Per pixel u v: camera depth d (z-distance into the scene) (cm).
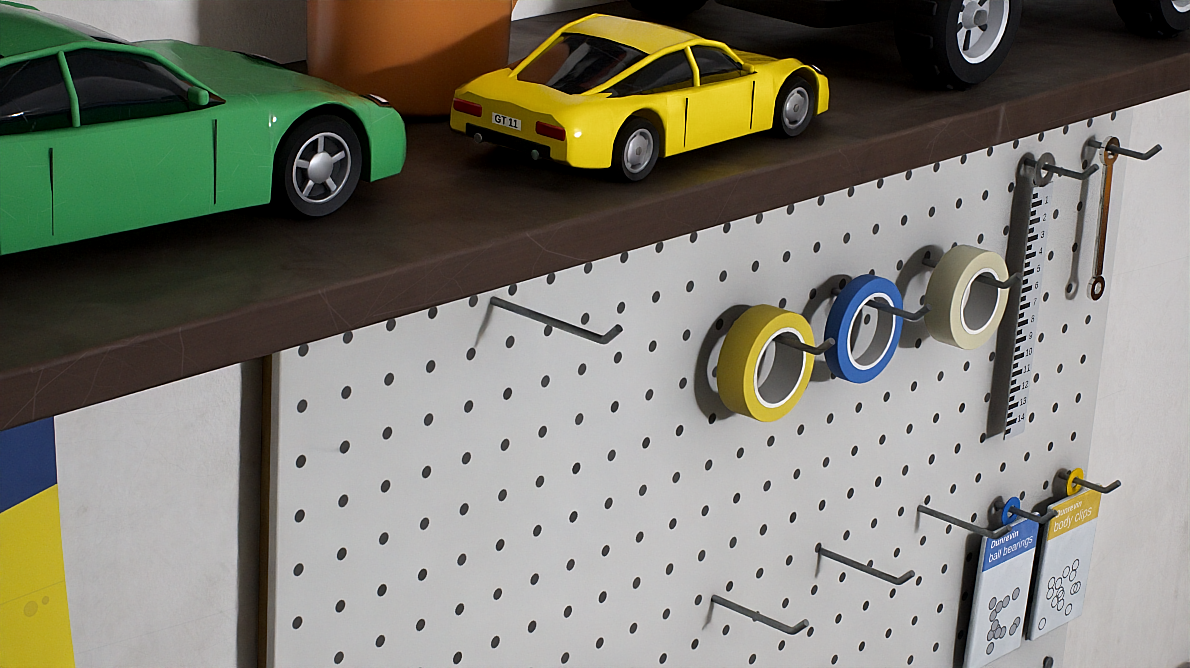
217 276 84.6
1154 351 173.1
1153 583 181.9
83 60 83.6
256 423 114.9
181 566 113.9
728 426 136.7
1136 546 178.5
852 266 141.2
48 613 108.5
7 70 82.1
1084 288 159.8
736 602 141.5
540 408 125.3
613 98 95.6
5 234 82.1
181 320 80.7
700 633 139.8
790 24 122.0
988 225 150.0
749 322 132.3
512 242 90.3
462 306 119.4
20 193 82.1
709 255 131.7
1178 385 176.9
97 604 110.9
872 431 146.8
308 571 116.5
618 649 134.9
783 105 102.7
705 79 98.9
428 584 122.7
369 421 116.9
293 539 115.3
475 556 124.6
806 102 103.9
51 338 78.6
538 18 120.3
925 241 145.7
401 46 101.6
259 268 85.6
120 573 111.4
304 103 88.9
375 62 101.9
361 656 120.6
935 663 158.6
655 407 131.8
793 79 103.0
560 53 98.5
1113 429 171.8
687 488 135.6
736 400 132.5
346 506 117.2
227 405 113.4
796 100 103.4
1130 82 117.8
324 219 90.8
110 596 111.3
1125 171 159.7
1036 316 154.0
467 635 125.7
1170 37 123.8
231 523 115.4
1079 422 163.7
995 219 150.4
